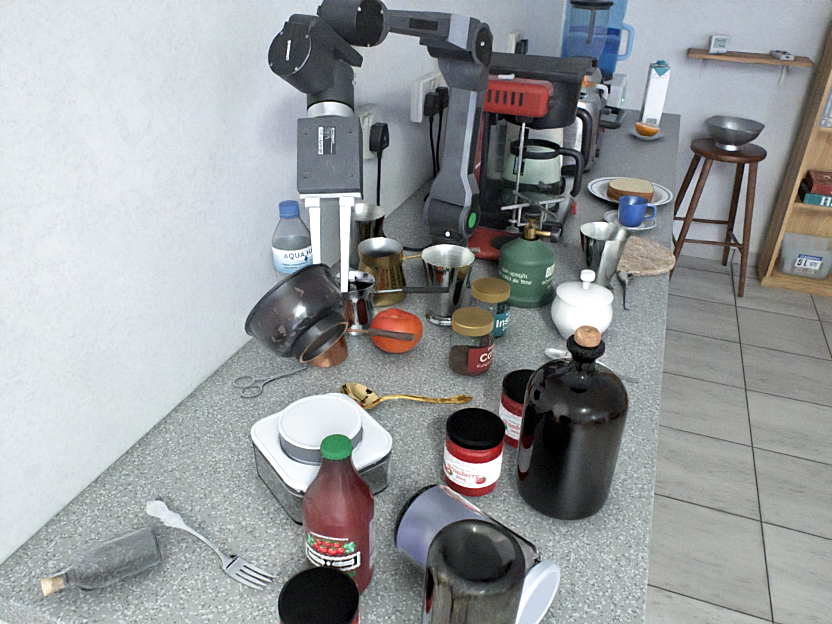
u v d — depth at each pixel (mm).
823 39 2924
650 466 806
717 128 2916
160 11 722
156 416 850
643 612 631
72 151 648
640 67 3222
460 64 1043
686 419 2333
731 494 2022
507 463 803
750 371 2606
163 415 864
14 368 633
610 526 722
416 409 889
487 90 1171
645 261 1294
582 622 619
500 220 1412
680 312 3003
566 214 1426
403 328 962
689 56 2962
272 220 1029
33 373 655
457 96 1078
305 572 564
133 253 754
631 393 934
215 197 880
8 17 560
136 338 786
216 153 864
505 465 800
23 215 610
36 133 606
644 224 1476
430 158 1713
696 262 3476
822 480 2087
